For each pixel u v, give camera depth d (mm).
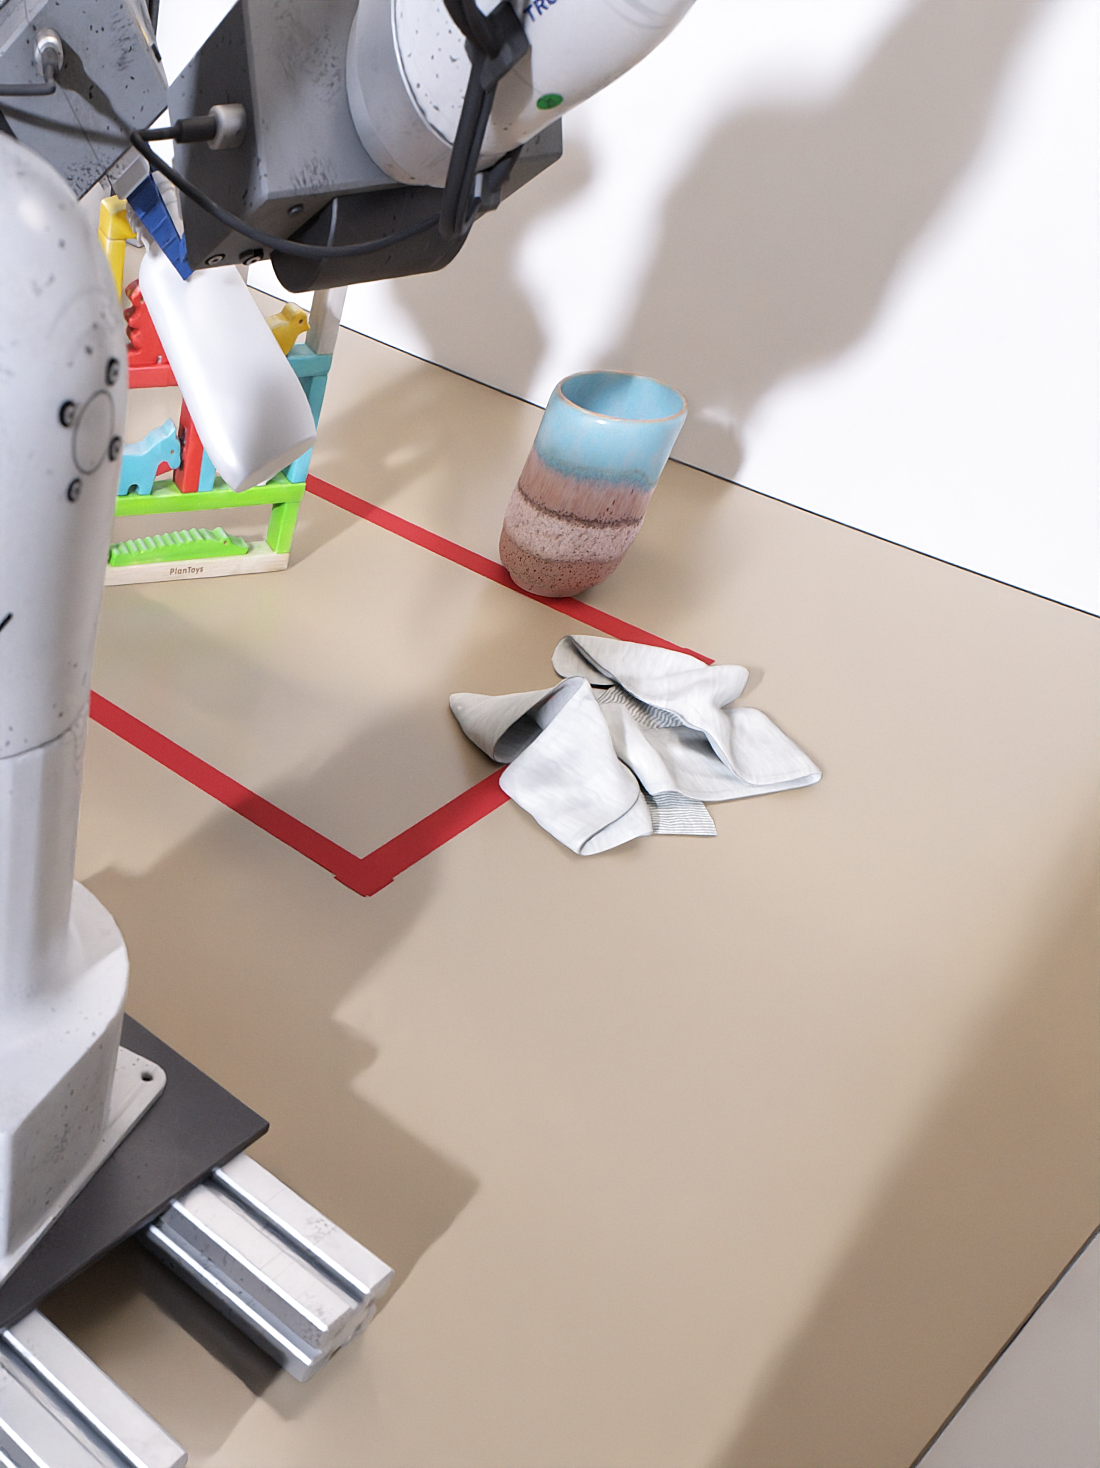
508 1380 469
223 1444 447
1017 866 664
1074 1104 565
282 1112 543
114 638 767
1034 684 767
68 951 410
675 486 909
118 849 647
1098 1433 327
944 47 743
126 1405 409
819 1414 467
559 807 663
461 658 768
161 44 1058
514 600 811
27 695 304
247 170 470
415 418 963
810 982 607
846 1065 575
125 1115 470
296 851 652
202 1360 467
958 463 823
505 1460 449
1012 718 745
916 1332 490
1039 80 724
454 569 832
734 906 638
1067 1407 366
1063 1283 499
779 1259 508
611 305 914
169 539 798
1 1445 425
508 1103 552
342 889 635
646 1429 459
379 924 620
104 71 515
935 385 813
